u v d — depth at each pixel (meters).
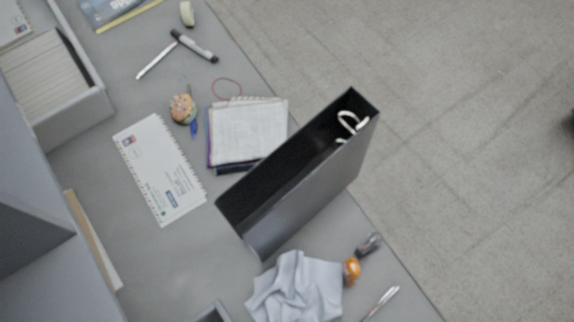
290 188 0.841
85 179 0.928
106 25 1.060
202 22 1.060
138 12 1.072
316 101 1.990
